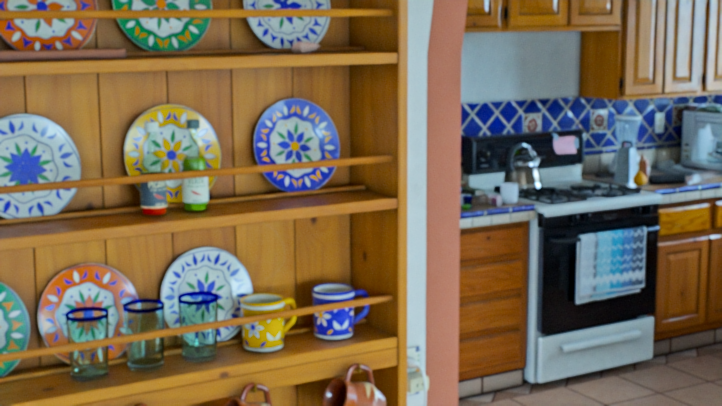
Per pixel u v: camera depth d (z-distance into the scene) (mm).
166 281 2128
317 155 2251
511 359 5455
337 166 2303
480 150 5812
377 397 2135
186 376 1996
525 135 5974
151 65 1880
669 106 6597
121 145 2065
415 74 2390
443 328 2526
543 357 5463
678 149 6685
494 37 5894
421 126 2417
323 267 2321
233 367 2041
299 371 2114
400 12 2107
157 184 1972
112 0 1989
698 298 6066
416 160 2424
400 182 2162
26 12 1784
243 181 2200
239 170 2012
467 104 5857
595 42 6086
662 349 6030
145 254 2119
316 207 2081
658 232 5844
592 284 5454
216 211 2033
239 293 2206
